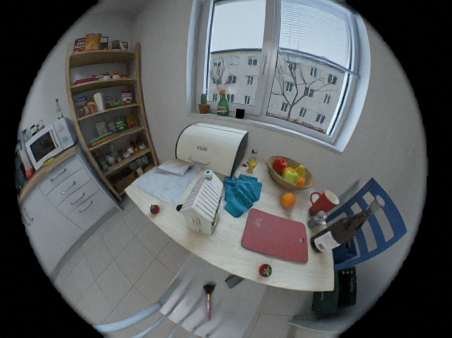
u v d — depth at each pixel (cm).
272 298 36.8
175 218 28.5
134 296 25.9
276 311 26.6
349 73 18.9
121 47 35.3
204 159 49.4
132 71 69.8
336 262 41.1
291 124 56.4
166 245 69.5
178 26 32.5
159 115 88.8
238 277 29.9
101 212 59.4
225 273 32.4
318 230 25.0
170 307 16.3
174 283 25.8
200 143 49.6
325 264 14.7
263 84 49.4
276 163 49.1
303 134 52.4
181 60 50.0
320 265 15.0
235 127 64.4
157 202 32.2
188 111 74.7
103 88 54.1
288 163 55.0
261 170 55.2
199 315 15.6
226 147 45.6
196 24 34.0
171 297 20.3
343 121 36.8
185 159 54.9
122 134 80.5
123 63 57.5
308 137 47.1
